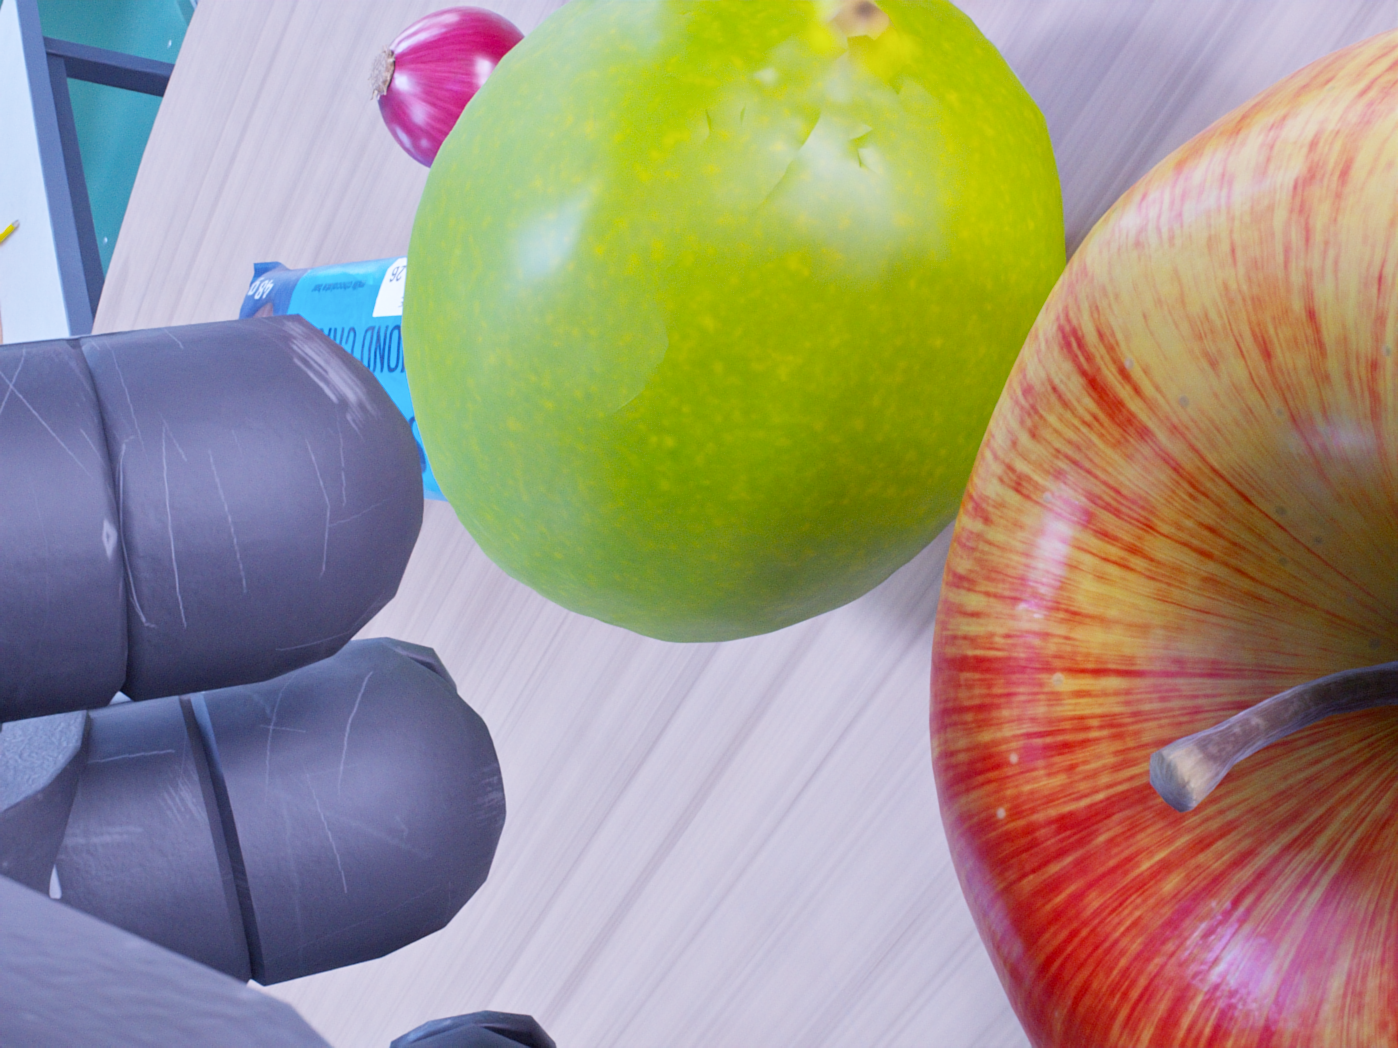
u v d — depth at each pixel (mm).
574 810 269
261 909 140
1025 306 174
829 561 179
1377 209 88
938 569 211
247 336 124
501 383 171
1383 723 100
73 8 2566
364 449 124
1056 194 179
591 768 266
